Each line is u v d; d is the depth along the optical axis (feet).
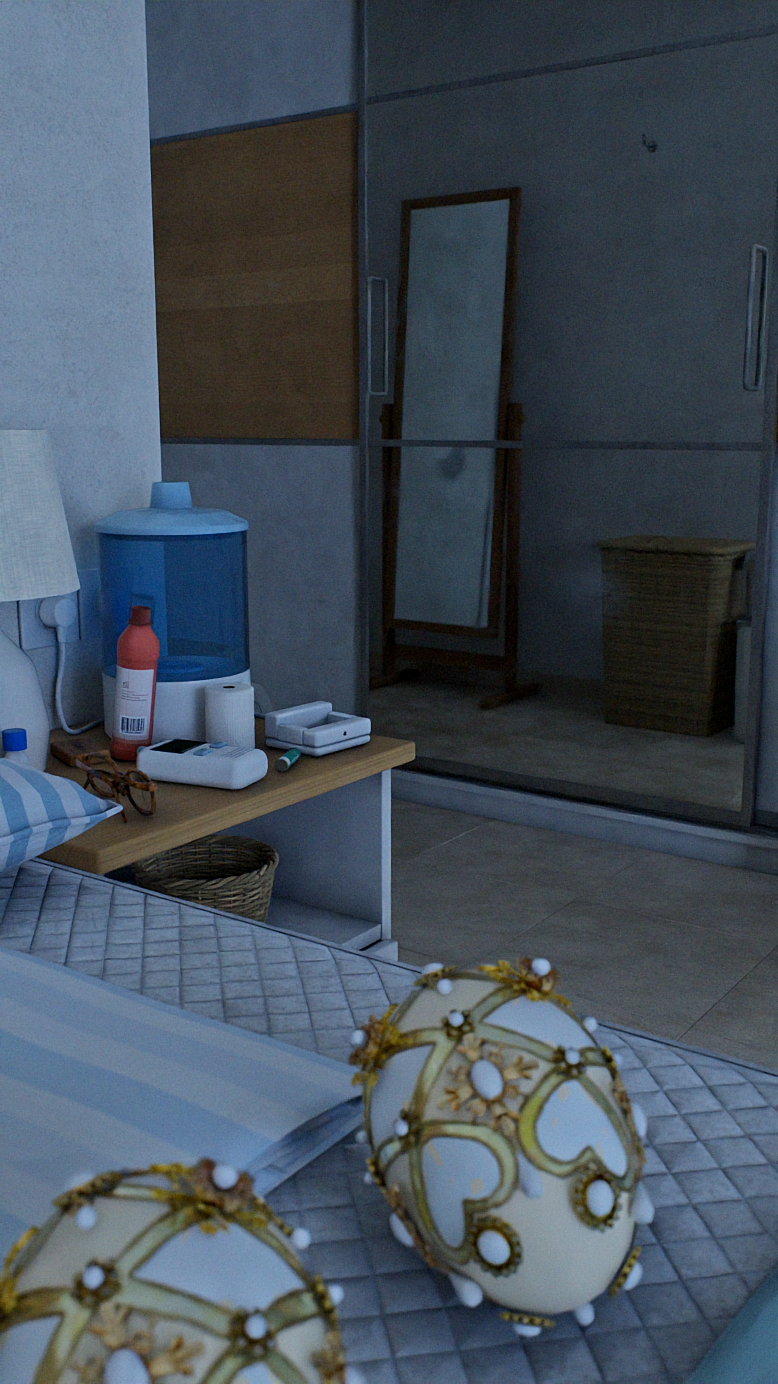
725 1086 2.124
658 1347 1.523
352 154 9.904
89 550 5.049
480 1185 1.471
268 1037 2.213
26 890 3.017
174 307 11.210
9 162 4.543
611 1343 1.530
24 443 3.974
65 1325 1.114
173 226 11.064
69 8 4.673
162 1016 2.255
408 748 4.756
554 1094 1.530
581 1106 1.529
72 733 4.876
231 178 10.617
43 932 2.767
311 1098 1.948
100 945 2.698
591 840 9.499
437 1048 1.607
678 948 7.541
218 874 5.135
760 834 8.748
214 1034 2.178
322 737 4.535
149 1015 2.254
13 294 4.621
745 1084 2.130
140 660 4.388
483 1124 1.503
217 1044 2.124
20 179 4.588
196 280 11.015
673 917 8.015
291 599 10.992
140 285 5.102
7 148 4.530
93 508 5.040
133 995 2.370
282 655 11.154
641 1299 1.606
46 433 4.109
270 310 10.610
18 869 3.159
